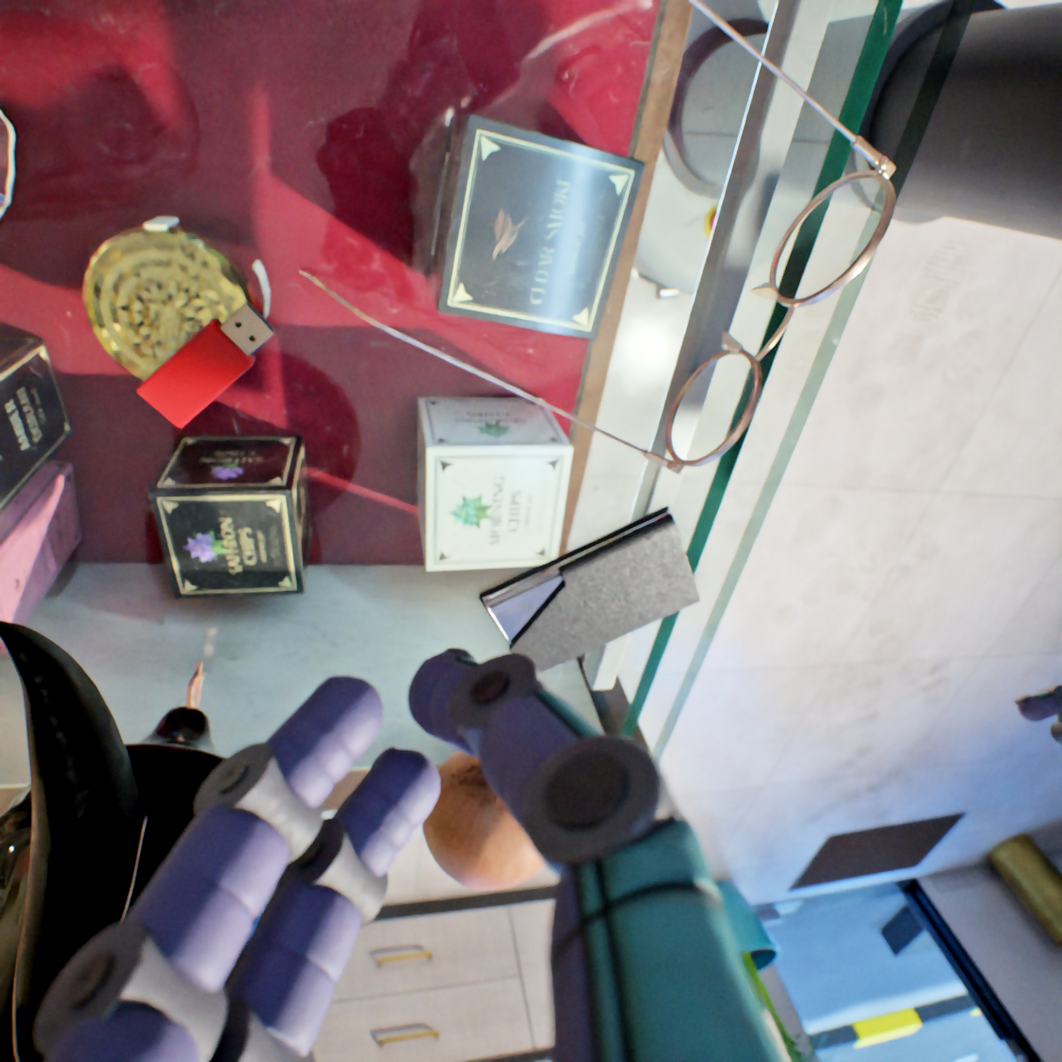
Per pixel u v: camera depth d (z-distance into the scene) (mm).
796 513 1470
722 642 1685
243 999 63
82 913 146
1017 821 2912
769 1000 2251
